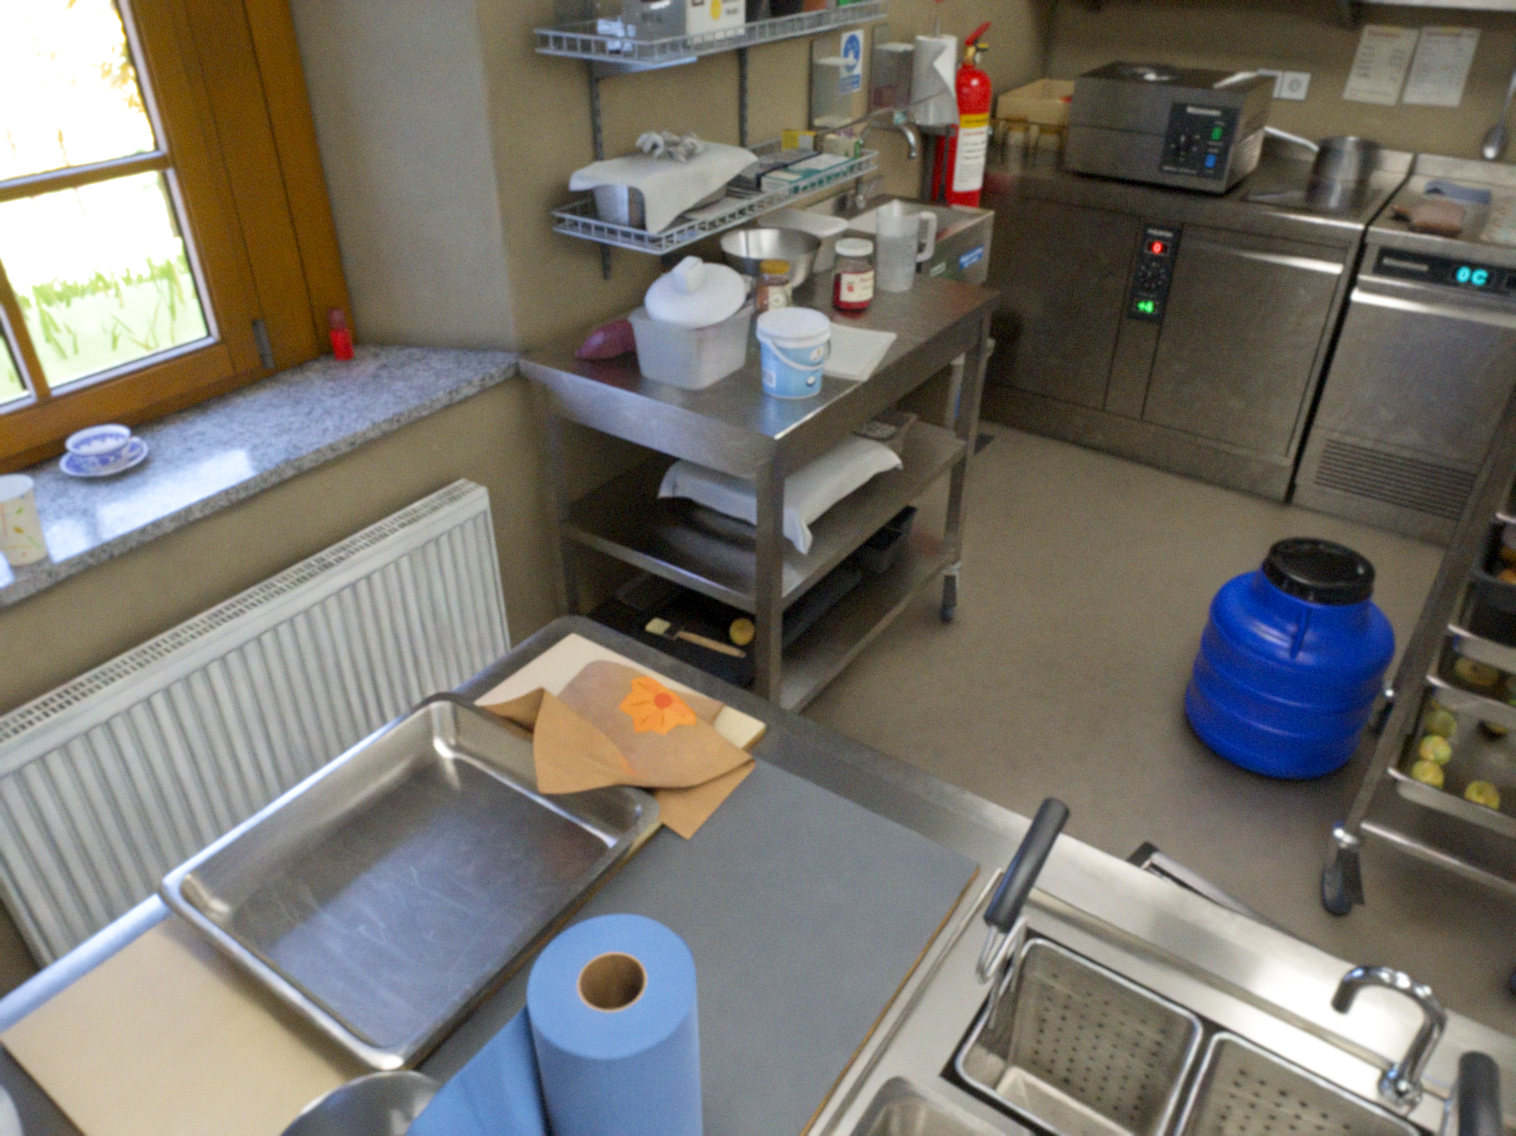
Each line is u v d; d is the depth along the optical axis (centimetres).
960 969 101.7
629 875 108.3
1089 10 384.0
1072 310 360.0
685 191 216.4
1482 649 185.9
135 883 180.4
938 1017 97.5
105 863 174.7
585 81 219.3
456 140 206.8
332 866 108.8
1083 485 363.2
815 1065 91.3
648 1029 68.0
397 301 226.0
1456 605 191.9
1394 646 235.2
